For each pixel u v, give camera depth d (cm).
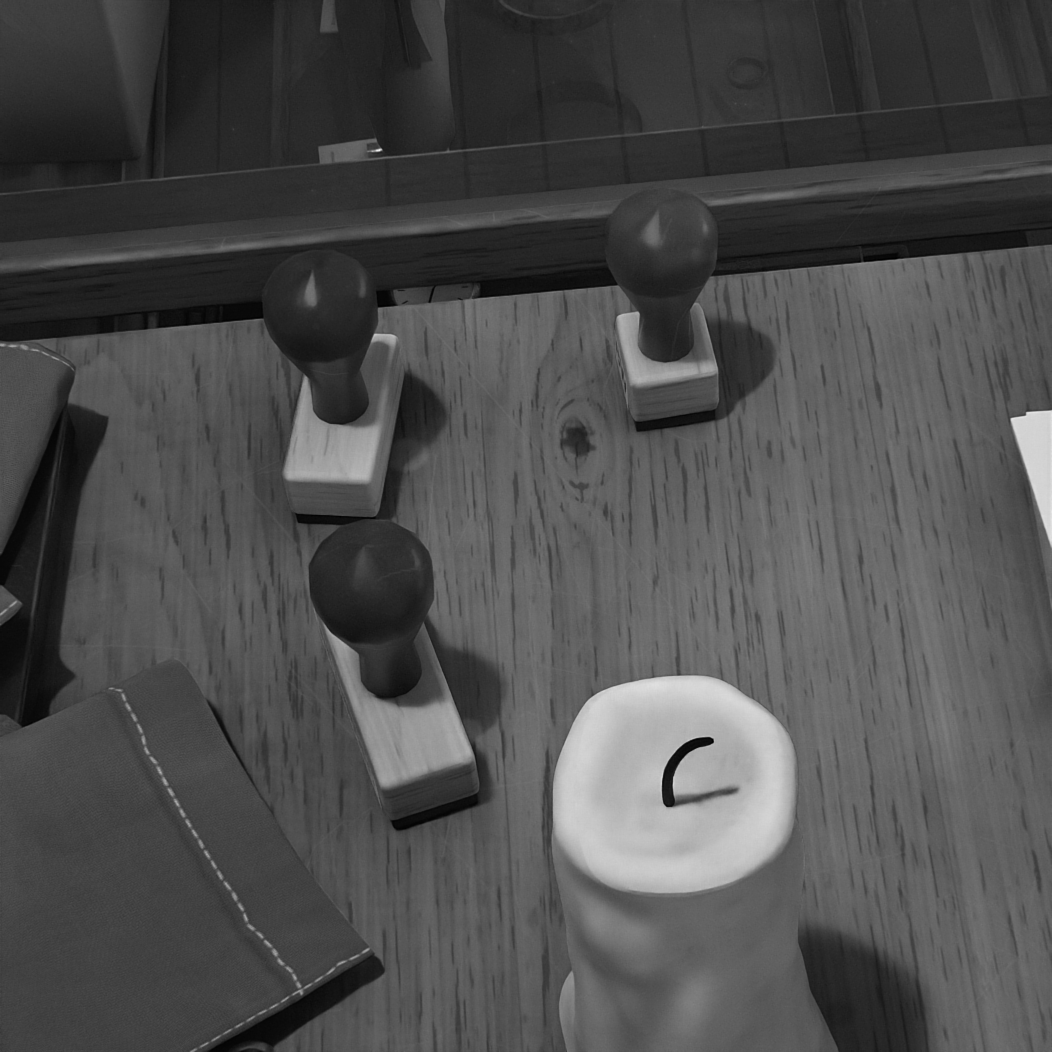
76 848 55.2
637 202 58.8
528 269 70.1
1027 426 60.6
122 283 69.5
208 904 55.1
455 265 69.8
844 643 59.0
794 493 61.7
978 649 58.7
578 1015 48.8
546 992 54.2
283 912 55.1
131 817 55.8
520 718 58.4
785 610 59.7
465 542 61.5
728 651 59.1
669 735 45.0
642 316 60.9
